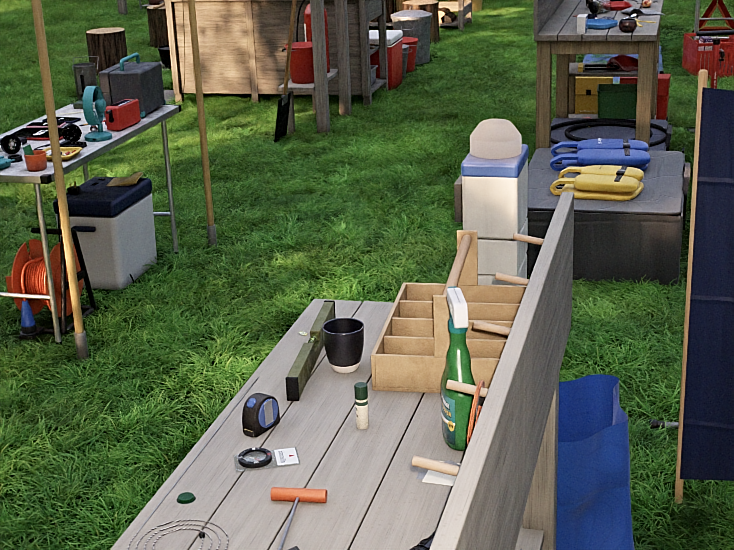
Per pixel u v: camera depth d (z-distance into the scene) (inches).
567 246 95.86
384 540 70.99
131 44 456.85
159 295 193.94
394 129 300.46
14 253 219.95
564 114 275.51
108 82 200.23
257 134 302.83
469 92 344.62
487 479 58.54
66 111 209.30
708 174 117.95
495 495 61.67
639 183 202.58
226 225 226.67
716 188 118.26
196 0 332.74
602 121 265.45
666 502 129.33
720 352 124.38
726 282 121.51
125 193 201.51
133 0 584.79
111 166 278.88
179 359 170.95
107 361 172.26
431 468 61.64
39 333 183.55
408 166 266.84
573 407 122.72
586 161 213.52
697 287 122.24
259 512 74.53
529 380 74.23
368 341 99.46
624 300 184.91
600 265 195.98
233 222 230.82
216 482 78.27
